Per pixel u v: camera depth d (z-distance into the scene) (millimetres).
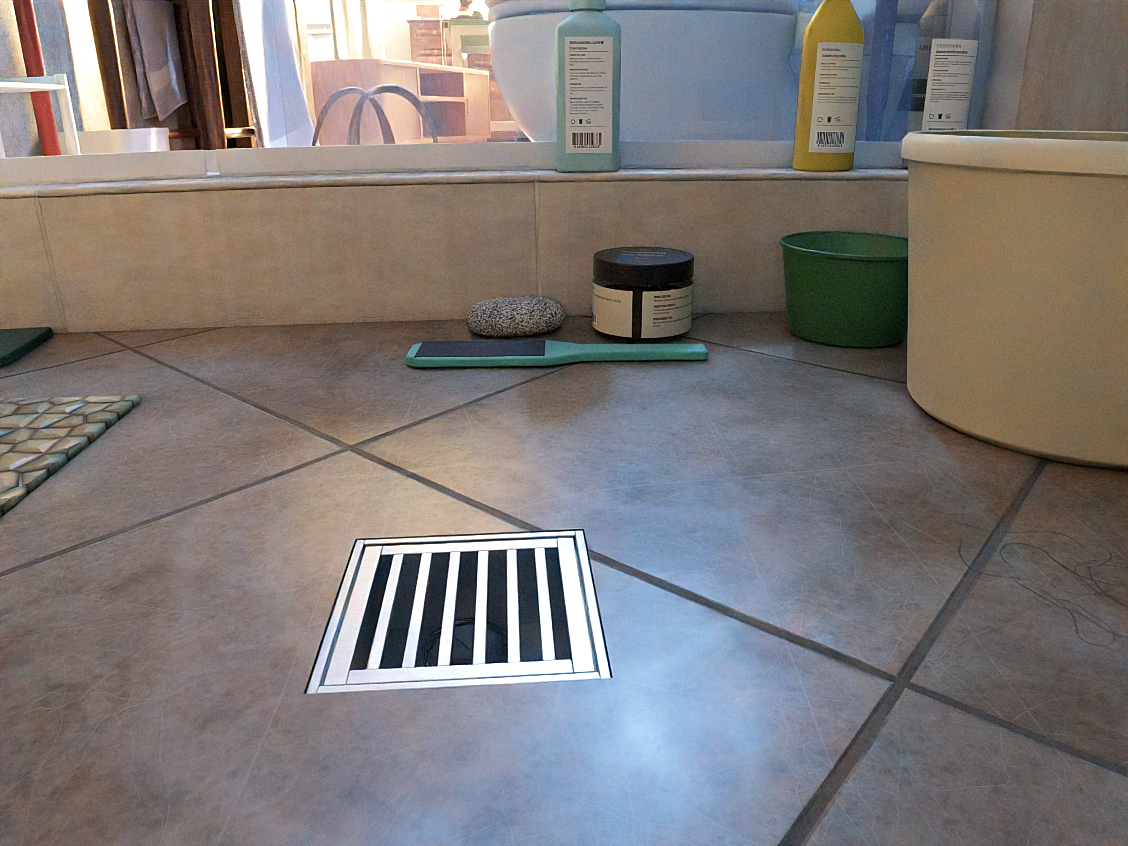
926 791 228
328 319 740
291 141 1770
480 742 251
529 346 634
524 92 1050
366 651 367
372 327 726
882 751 244
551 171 733
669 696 271
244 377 597
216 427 505
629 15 955
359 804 227
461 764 242
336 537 376
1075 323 402
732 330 709
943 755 241
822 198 735
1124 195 366
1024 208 398
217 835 216
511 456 461
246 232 705
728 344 669
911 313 513
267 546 367
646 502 407
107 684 275
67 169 721
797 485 421
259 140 1597
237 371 611
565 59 675
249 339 694
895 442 472
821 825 219
